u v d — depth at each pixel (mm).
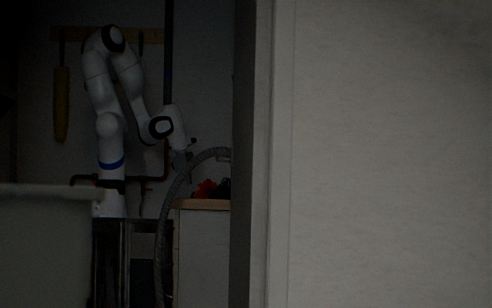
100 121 4003
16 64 4953
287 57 2503
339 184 2534
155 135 4255
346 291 2553
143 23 4962
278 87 2509
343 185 2534
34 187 1841
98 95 4066
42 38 4980
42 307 1884
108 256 5049
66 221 1883
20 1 4970
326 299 2555
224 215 4042
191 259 4059
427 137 2520
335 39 2508
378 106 2517
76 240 1895
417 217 2535
